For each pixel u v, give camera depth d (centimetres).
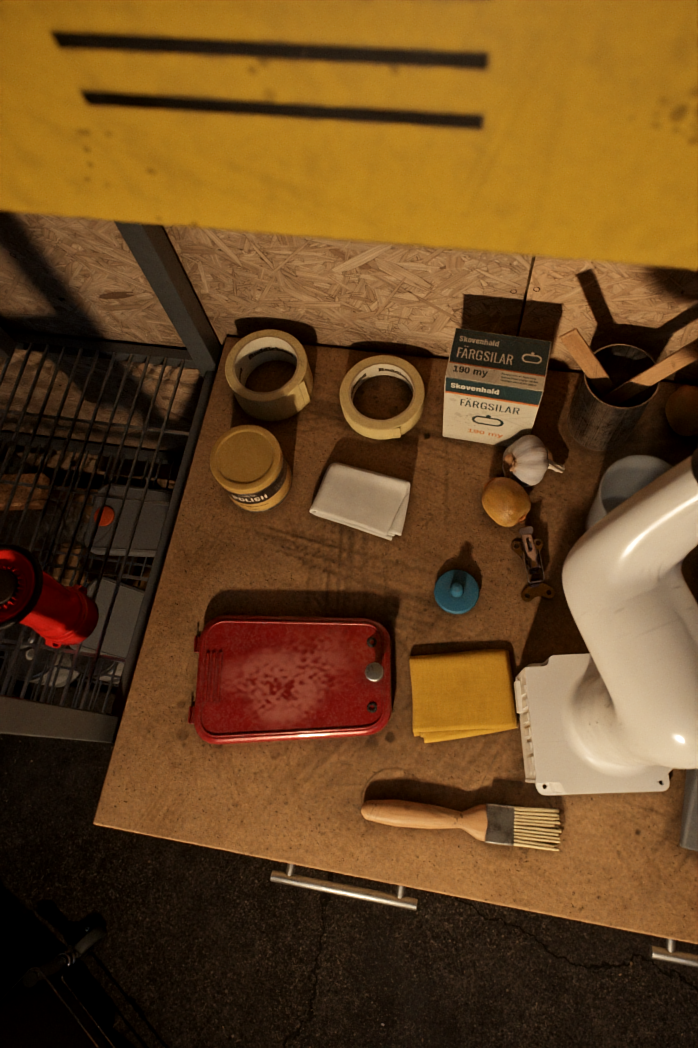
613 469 78.0
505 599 74.0
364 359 82.3
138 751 71.6
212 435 83.1
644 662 43.9
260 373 85.5
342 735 69.3
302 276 74.9
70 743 161.7
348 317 80.5
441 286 72.6
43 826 156.1
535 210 25.0
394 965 142.1
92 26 21.2
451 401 72.8
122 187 27.4
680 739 42.7
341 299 77.5
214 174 26.0
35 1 20.7
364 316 79.8
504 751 69.0
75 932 148.5
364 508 77.1
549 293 70.9
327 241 69.1
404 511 77.1
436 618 73.9
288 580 76.5
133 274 79.6
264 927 146.2
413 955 142.5
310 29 20.1
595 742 56.3
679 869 64.5
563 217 25.1
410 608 74.5
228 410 84.1
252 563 77.4
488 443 80.0
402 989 140.7
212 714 70.7
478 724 69.4
